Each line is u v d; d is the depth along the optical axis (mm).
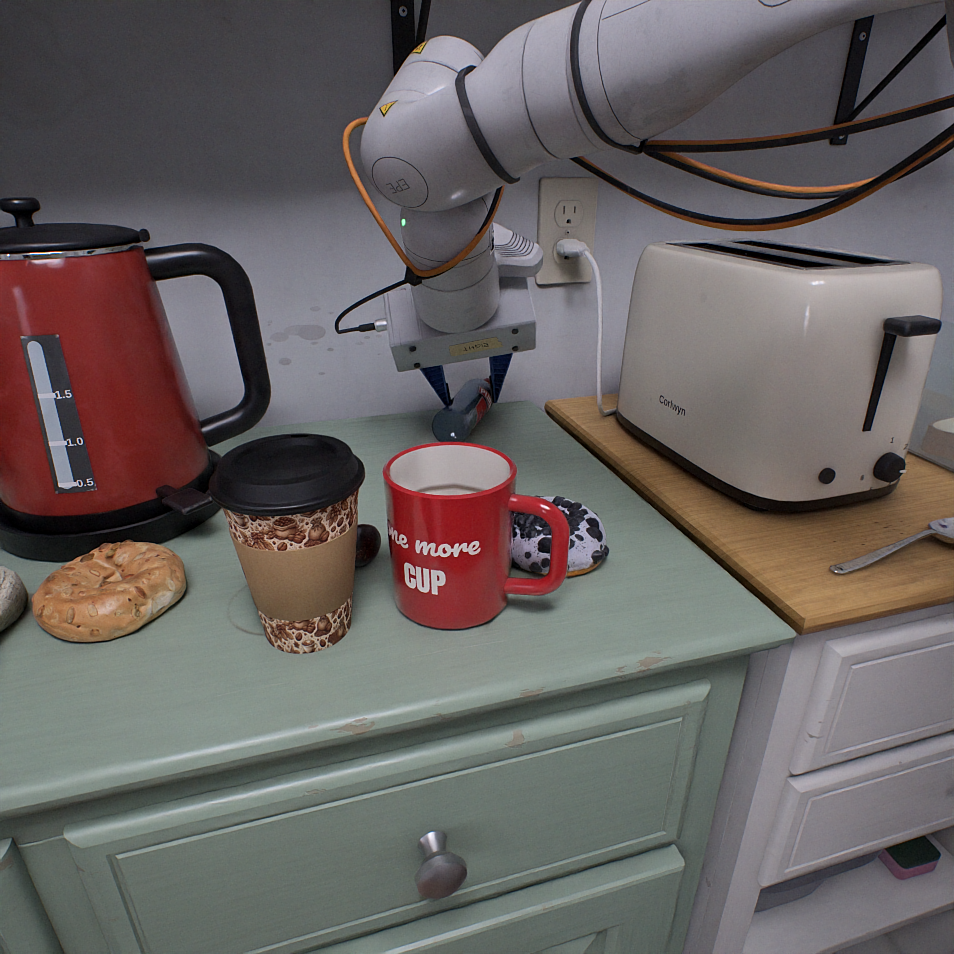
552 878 488
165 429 507
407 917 442
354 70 638
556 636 412
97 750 333
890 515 550
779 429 518
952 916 883
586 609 437
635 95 316
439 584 398
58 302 440
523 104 348
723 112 755
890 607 454
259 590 376
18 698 366
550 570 404
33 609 409
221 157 637
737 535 522
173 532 515
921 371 524
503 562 412
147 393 490
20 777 319
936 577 469
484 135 369
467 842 427
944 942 900
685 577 470
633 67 308
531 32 341
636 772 446
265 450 388
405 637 411
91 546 485
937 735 577
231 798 360
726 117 759
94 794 322
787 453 522
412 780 389
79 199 619
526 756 410
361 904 423
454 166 390
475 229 479
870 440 532
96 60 580
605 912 493
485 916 464
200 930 391
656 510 563
